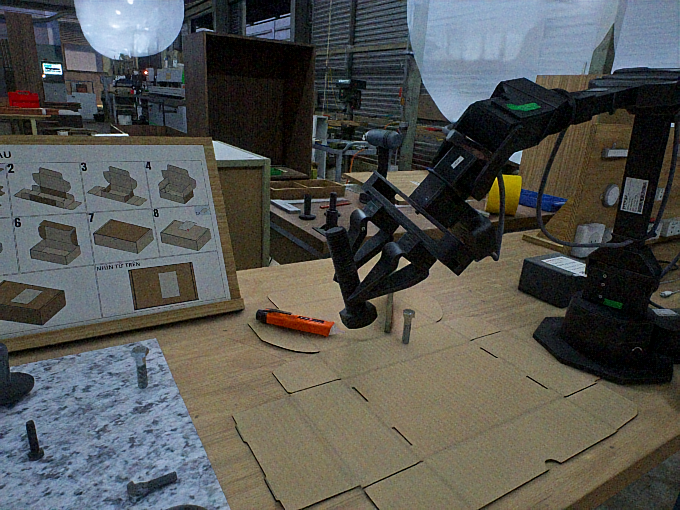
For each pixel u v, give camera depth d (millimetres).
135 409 573
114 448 509
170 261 800
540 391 658
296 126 3622
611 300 746
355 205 1652
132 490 446
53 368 643
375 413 590
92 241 748
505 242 1387
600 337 727
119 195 782
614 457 544
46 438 517
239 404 595
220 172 1157
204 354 702
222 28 12317
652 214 1415
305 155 3551
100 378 628
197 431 544
